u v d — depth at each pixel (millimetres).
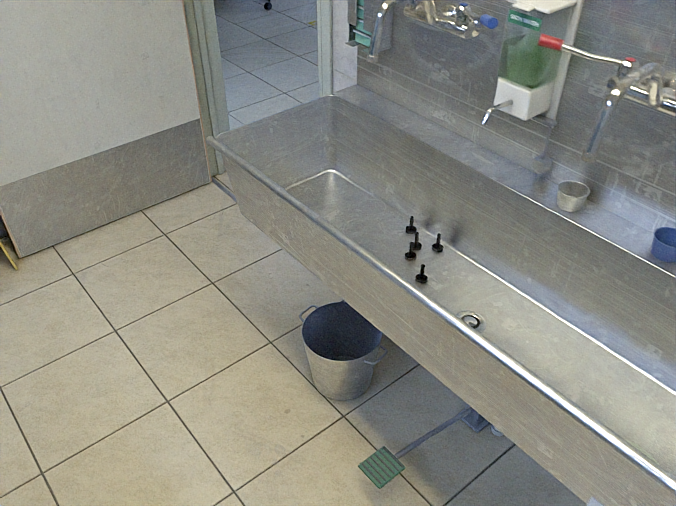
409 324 1290
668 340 1259
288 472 1885
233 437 1981
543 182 1467
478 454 1926
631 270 1275
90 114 2549
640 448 1182
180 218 2894
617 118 1273
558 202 1383
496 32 1419
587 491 1075
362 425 2011
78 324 2373
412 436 1978
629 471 951
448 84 1600
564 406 976
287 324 2363
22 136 2420
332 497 1821
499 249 1530
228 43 4562
